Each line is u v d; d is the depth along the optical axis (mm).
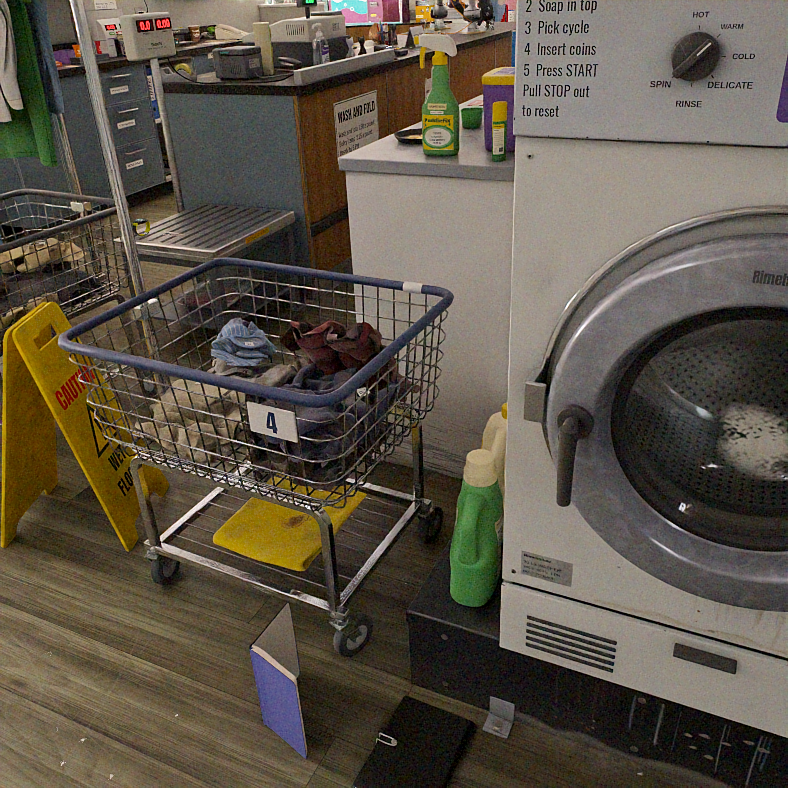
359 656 1651
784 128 804
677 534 1049
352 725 1500
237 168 3325
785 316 866
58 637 1738
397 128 3908
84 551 2000
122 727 1520
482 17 5114
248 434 1501
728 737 1276
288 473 1501
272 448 1585
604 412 1008
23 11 2068
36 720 1543
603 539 1083
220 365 1797
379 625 1727
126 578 1901
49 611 1812
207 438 1583
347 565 1907
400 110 3904
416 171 1818
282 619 1502
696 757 1328
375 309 2066
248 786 1397
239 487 1535
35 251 2185
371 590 1826
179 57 5151
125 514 1999
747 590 1012
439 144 1834
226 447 1596
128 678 1627
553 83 882
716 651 1156
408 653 1652
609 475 1038
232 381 1321
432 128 1822
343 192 3518
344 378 1588
